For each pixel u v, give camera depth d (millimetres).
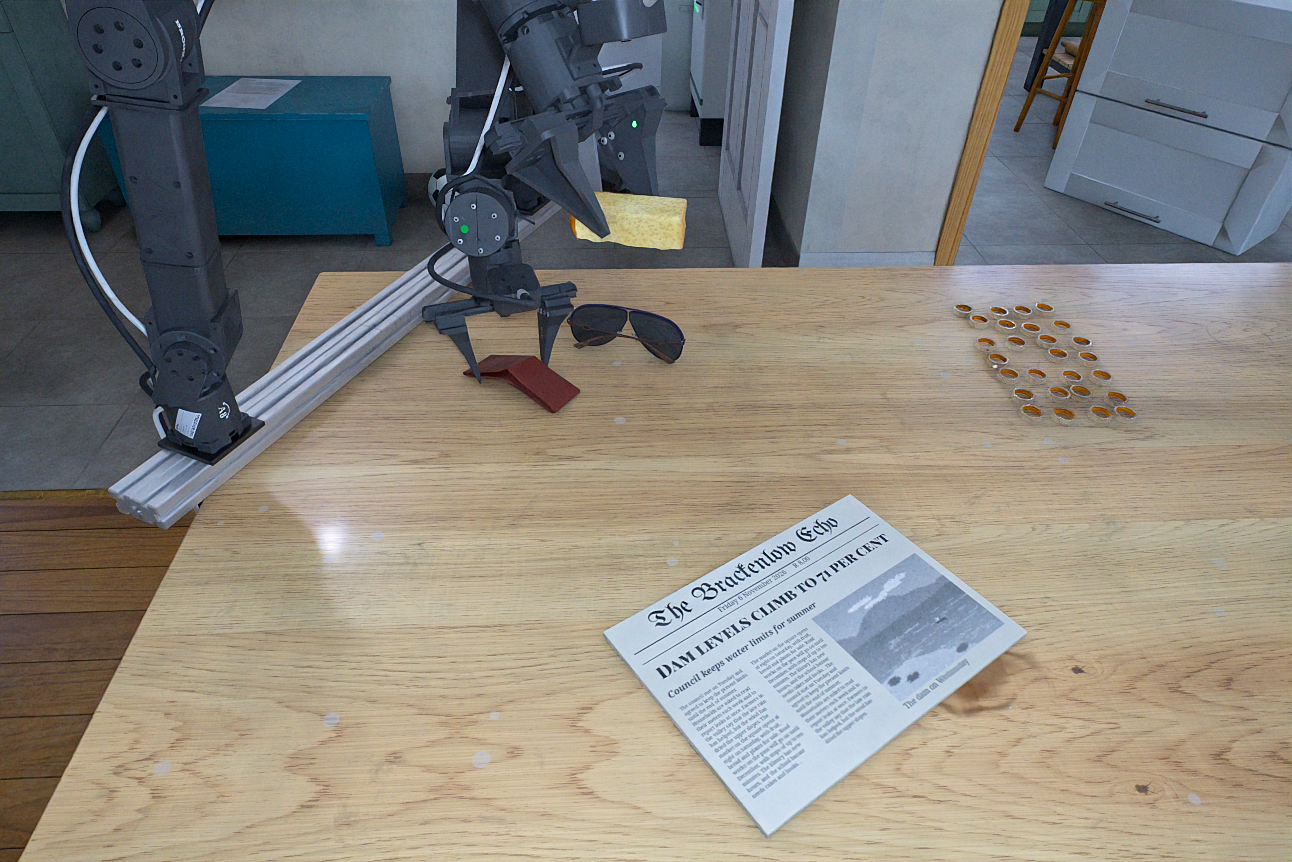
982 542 762
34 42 2523
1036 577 730
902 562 731
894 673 641
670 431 879
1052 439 882
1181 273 1183
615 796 567
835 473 832
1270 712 629
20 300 2511
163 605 686
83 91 2762
